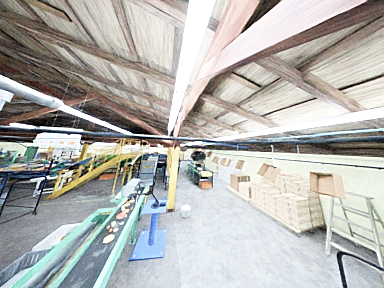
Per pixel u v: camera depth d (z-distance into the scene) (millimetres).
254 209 2939
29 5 1107
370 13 150
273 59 884
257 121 1848
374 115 952
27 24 1204
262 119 1892
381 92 977
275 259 1594
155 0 671
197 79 1073
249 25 782
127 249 1664
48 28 1256
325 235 2098
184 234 1995
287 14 241
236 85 1384
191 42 625
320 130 1853
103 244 1123
